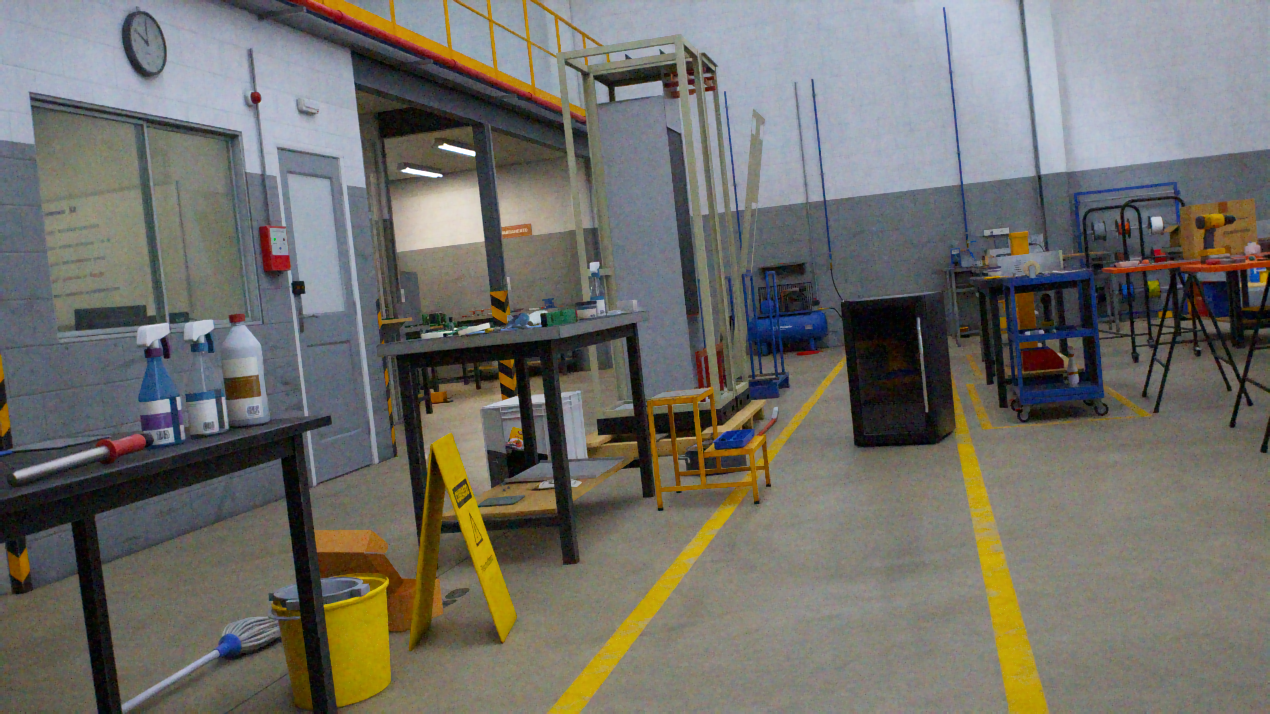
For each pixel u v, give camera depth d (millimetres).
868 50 15779
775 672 3041
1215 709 2467
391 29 9507
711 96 16260
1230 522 4052
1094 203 15310
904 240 15851
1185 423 6312
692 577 4145
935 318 6755
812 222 16090
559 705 2965
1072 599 3378
